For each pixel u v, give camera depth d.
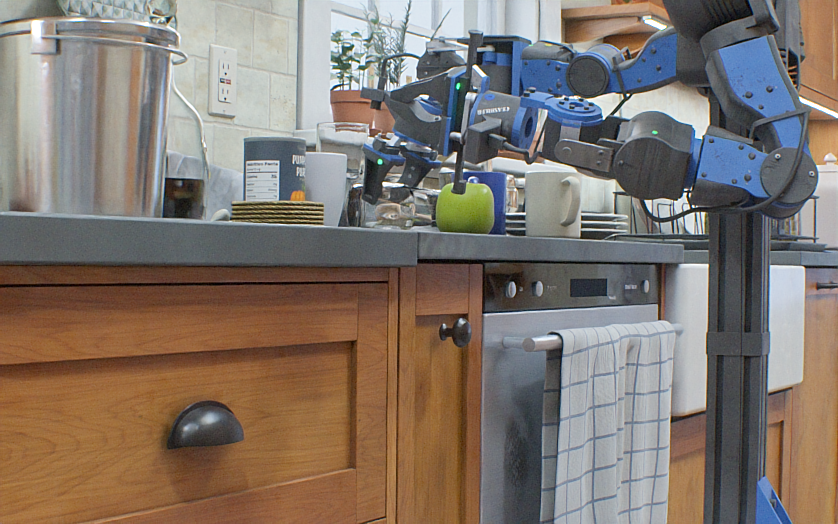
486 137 1.382
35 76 1.307
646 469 2.084
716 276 1.566
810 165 1.361
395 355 1.574
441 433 1.683
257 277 1.354
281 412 1.403
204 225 1.243
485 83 1.444
